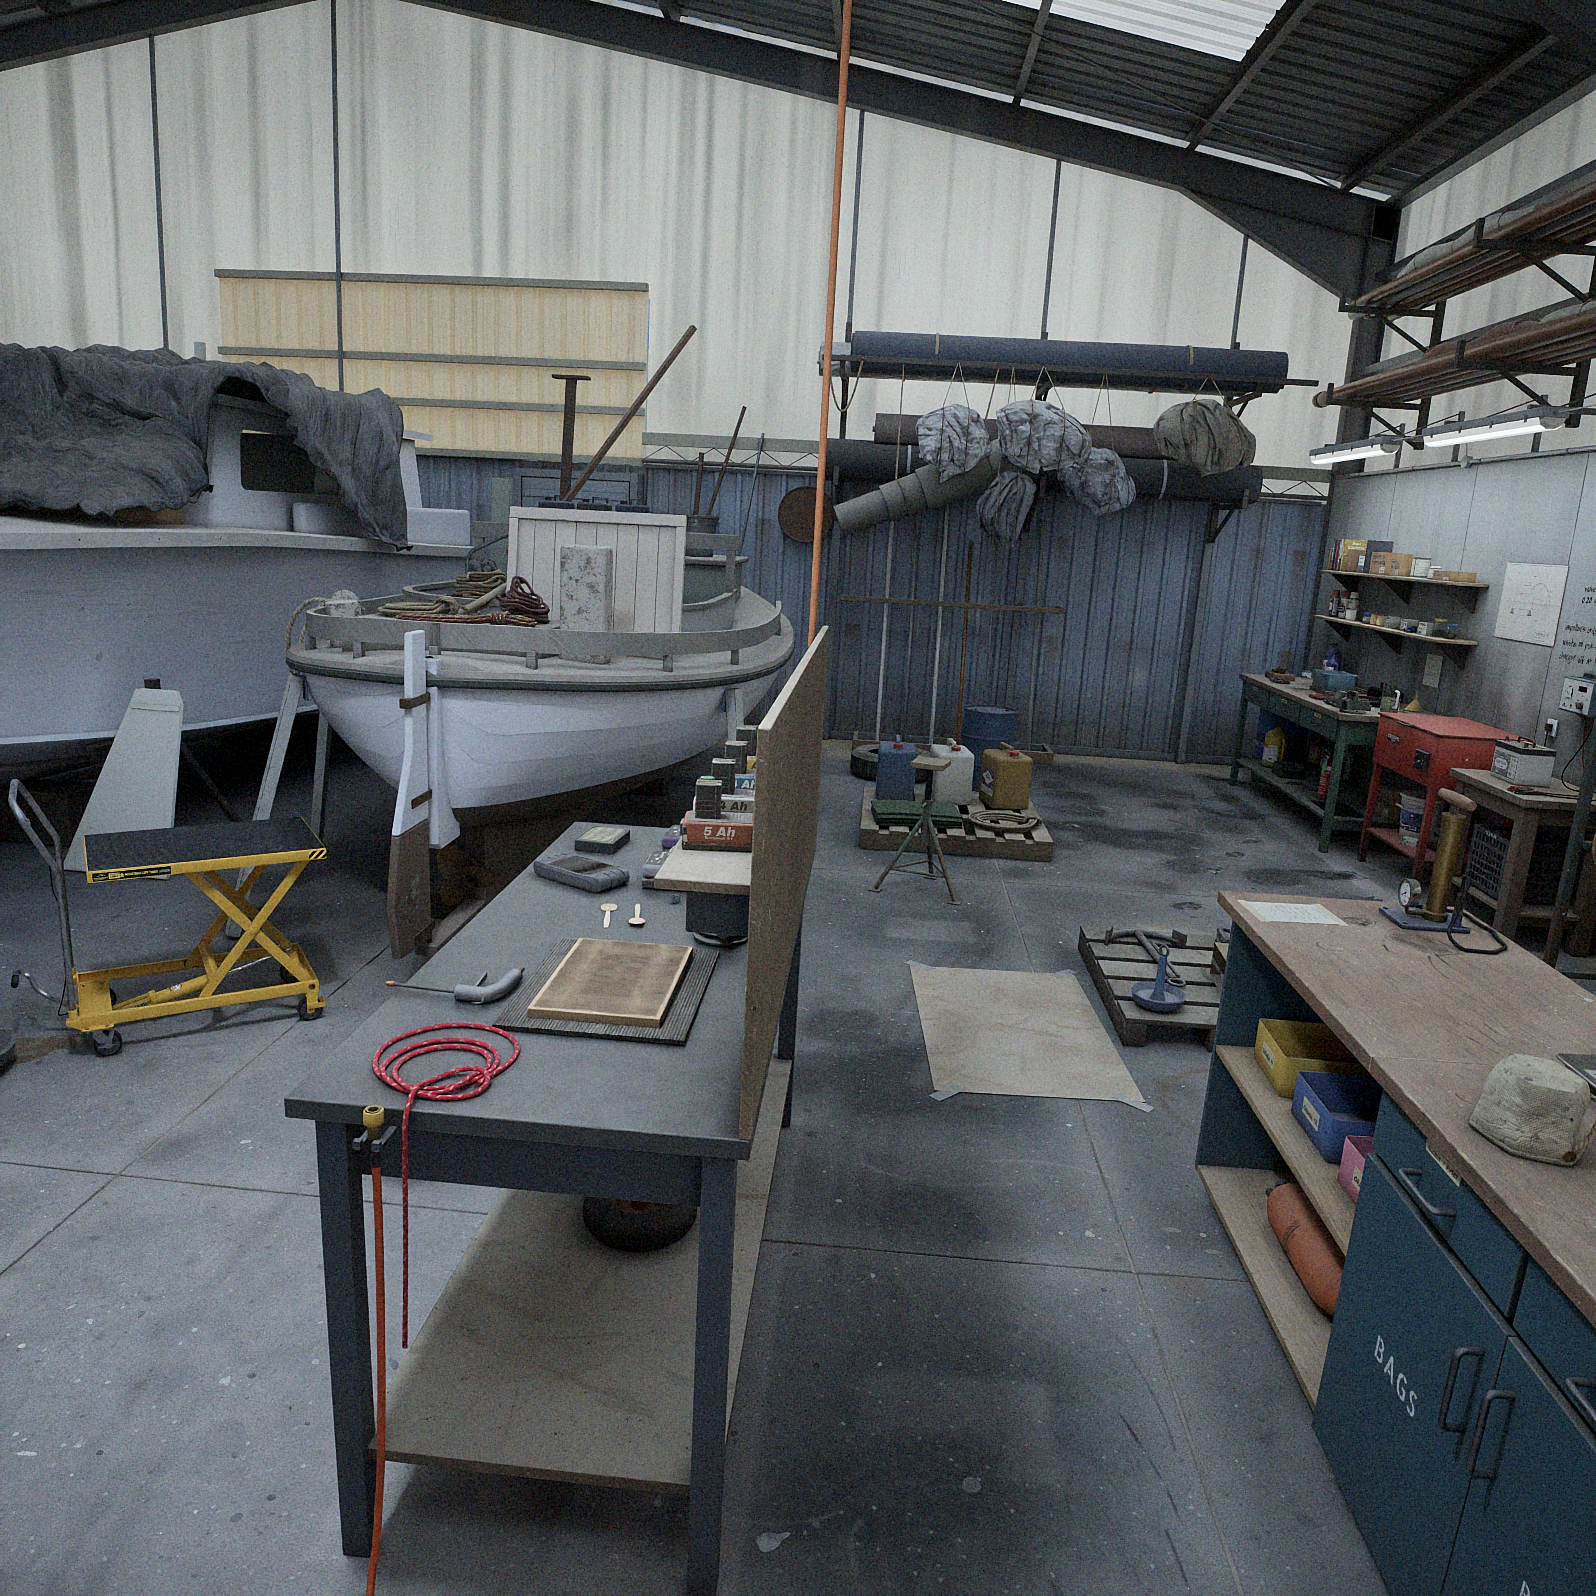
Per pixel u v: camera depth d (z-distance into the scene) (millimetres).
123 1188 2946
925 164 8896
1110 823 7449
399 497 7012
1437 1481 1764
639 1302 2309
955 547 9529
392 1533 1993
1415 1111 1893
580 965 2215
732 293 9226
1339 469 9007
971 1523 2086
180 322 9589
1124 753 9723
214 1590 1859
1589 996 2412
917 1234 2961
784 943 2162
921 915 5451
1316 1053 3015
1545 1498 1491
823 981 4592
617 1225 2448
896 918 5390
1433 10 6080
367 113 9118
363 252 9360
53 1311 2480
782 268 9154
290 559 6163
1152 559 9433
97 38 8933
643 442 9354
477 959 2292
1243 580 9415
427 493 9740
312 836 3975
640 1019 2003
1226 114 8086
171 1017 3937
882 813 6586
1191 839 7154
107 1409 2221
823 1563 1987
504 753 4270
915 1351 2531
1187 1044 4187
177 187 9345
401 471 7792
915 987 4571
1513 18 5941
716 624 5969
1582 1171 1700
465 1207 2964
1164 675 9637
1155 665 9598
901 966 4797
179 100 9185
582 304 9270
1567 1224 1559
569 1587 1912
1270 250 8712
